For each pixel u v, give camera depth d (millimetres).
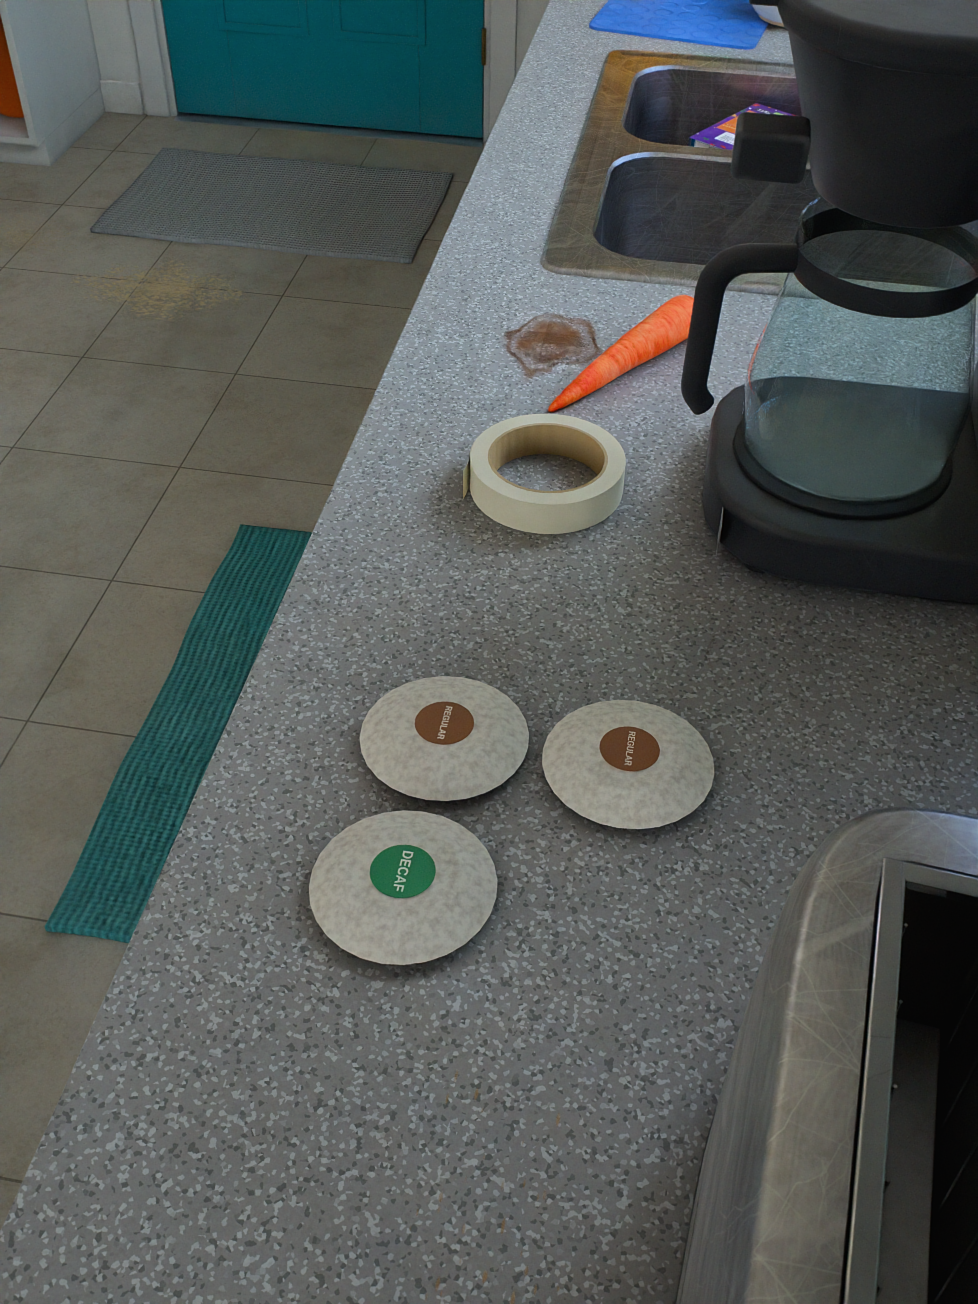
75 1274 512
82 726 1962
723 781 702
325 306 2885
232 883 649
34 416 2557
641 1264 518
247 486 2402
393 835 652
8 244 3075
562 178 1248
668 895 647
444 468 905
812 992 391
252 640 2092
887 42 596
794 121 656
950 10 614
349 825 676
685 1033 592
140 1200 534
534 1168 546
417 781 685
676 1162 549
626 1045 588
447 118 3514
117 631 2114
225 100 3588
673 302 1011
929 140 644
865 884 420
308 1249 521
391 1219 530
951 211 684
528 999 604
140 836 1800
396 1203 534
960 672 765
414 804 687
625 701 733
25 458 2455
